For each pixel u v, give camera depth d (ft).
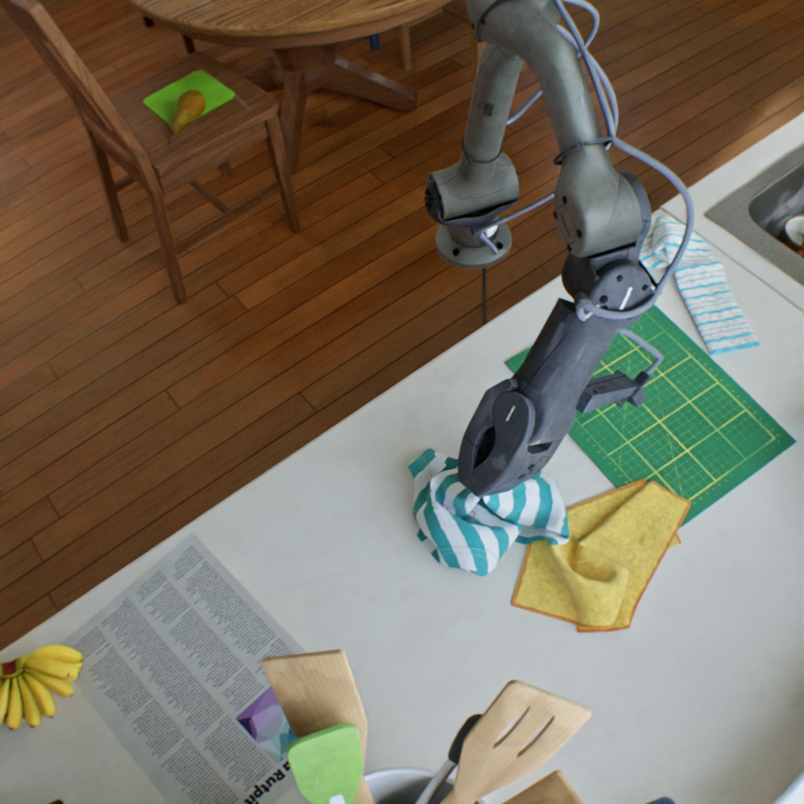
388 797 2.245
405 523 3.109
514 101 9.294
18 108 10.161
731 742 2.555
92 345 7.701
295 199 8.604
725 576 2.884
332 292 7.824
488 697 2.719
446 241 3.826
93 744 2.704
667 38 9.897
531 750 1.905
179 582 3.034
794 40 9.793
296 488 3.226
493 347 3.537
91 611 2.989
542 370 2.614
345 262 8.031
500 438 2.689
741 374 3.366
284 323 7.656
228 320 7.732
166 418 7.158
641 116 9.011
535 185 8.458
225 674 2.825
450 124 9.125
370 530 3.103
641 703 2.661
